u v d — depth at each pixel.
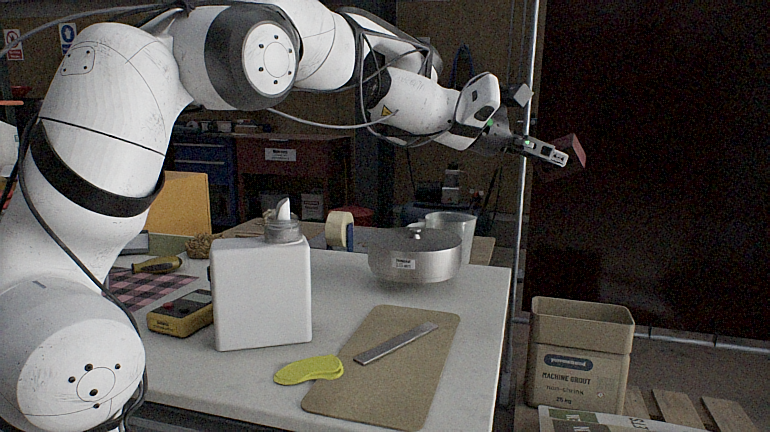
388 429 0.594
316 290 1.028
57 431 0.389
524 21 3.695
